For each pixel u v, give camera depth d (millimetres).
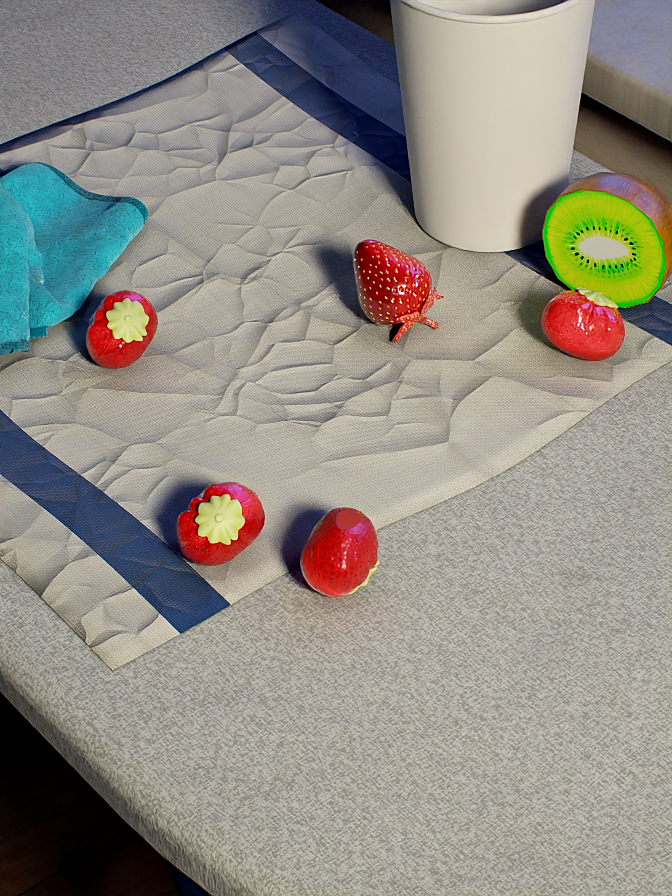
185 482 815
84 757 723
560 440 827
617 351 867
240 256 927
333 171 976
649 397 845
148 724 722
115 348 854
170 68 1052
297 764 706
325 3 1206
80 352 879
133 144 999
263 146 994
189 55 1061
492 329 881
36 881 1785
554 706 722
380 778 700
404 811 689
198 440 834
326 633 752
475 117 872
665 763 701
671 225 862
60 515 802
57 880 1784
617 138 1055
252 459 824
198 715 724
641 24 1027
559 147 897
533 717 718
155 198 964
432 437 830
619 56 1005
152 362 872
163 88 1036
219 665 742
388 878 669
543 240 886
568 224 875
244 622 757
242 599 766
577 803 689
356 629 753
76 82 1045
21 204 946
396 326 885
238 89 1033
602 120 1058
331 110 1016
